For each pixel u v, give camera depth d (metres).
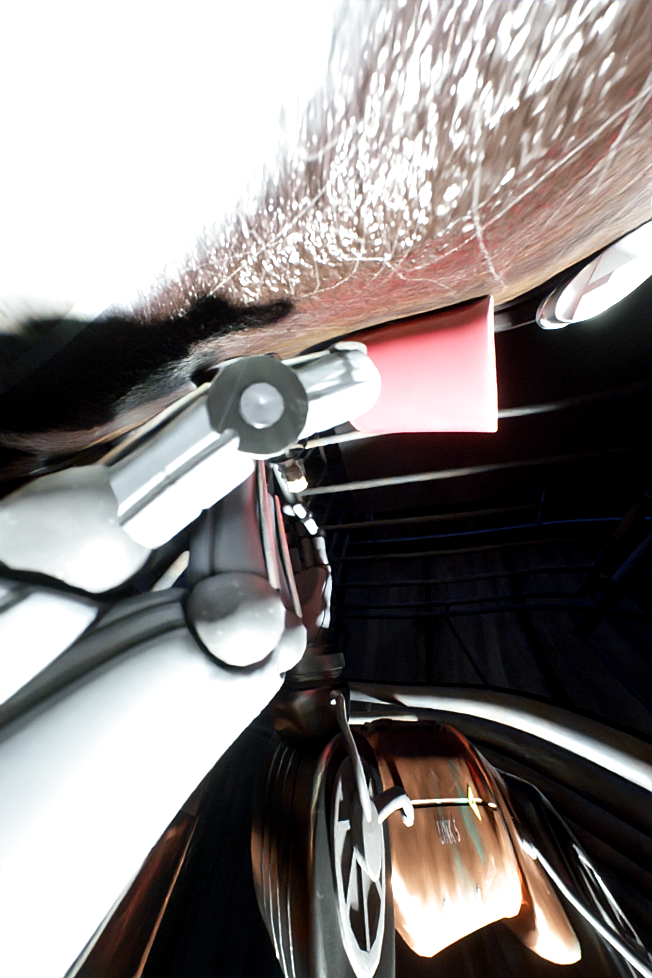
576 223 0.064
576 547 1.656
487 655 1.477
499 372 1.211
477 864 0.158
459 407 0.121
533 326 1.050
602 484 1.361
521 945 0.200
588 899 0.195
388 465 1.761
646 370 1.062
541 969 0.194
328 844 0.102
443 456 1.612
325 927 0.094
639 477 1.299
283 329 0.086
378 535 2.585
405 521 1.101
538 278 0.111
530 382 1.183
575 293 0.122
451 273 0.059
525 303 0.185
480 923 0.151
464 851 0.154
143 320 0.059
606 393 0.623
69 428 0.107
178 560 0.566
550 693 1.235
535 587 1.623
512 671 1.355
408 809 0.131
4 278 0.062
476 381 0.105
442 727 0.216
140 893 0.166
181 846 0.179
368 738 0.157
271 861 0.111
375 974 0.100
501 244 0.052
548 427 1.277
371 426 0.171
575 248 0.089
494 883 0.162
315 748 0.125
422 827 0.141
